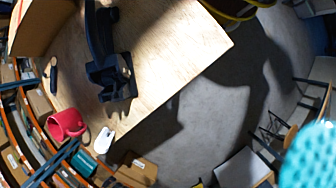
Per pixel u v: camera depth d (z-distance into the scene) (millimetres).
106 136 268
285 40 906
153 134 1189
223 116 1139
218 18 749
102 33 189
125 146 1232
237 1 502
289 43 907
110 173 1194
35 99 808
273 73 1021
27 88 896
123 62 218
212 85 1072
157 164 1283
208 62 264
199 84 1072
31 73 860
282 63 984
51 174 718
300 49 899
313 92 840
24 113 628
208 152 1240
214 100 1103
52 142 905
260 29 914
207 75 1052
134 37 253
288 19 809
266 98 1090
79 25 240
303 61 938
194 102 1109
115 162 1298
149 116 1145
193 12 237
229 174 1013
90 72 197
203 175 1333
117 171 1015
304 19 714
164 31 250
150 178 1026
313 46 824
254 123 1160
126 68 233
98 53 176
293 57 948
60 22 213
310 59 906
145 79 275
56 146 914
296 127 678
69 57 261
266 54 977
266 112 1129
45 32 186
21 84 605
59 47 252
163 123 1159
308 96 932
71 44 252
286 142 714
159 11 238
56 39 245
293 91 1059
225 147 1227
